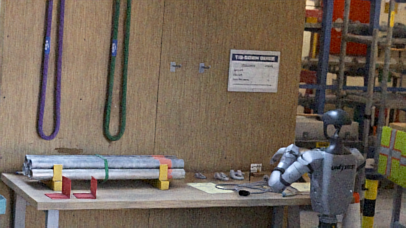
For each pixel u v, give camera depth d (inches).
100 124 219.89
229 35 228.40
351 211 240.34
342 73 392.31
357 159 208.38
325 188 204.17
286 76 235.26
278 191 204.76
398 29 409.98
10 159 213.44
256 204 207.69
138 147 223.95
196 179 221.52
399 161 314.78
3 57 209.84
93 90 218.22
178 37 223.86
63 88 215.64
